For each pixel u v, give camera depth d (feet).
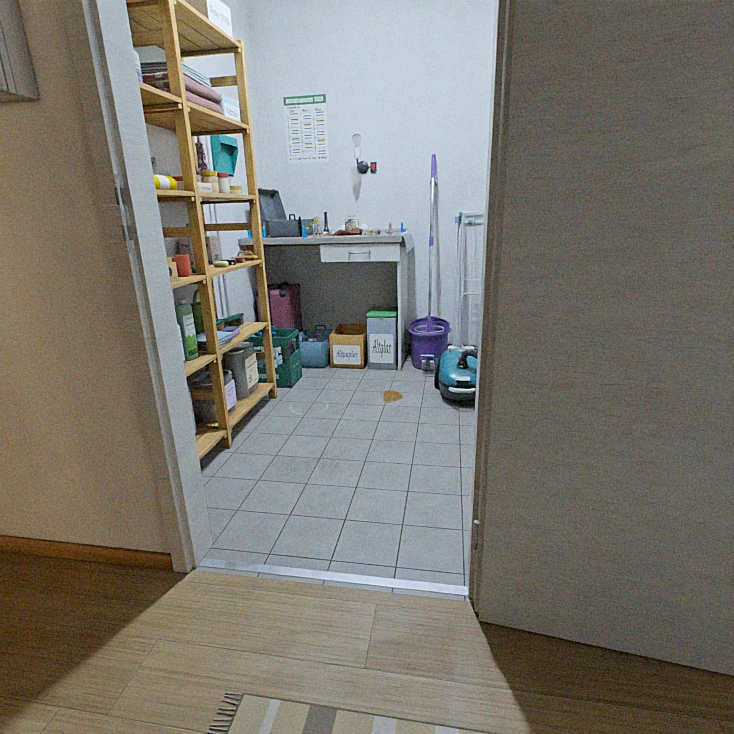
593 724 3.193
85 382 4.199
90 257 3.797
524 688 3.446
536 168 2.814
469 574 4.171
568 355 3.096
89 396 4.241
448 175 10.345
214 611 4.199
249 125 7.462
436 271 11.048
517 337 3.157
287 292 10.561
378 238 9.343
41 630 4.059
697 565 3.280
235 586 4.473
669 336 2.884
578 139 2.706
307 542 5.038
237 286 9.915
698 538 3.219
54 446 4.502
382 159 10.479
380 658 3.710
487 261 3.299
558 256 2.928
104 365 4.105
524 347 3.164
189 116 6.367
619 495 3.289
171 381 4.205
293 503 5.721
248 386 8.121
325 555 4.840
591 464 3.279
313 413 8.257
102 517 4.687
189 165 5.846
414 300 11.358
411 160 10.381
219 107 6.646
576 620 3.706
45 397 4.333
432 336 9.891
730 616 3.325
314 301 11.810
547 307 3.041
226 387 7.313
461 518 5.349
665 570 3.361
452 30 9.480
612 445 3.195
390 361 10.311
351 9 9.672
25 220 3.794
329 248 9.617
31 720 3.331
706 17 2.382
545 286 3.005
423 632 3.926
